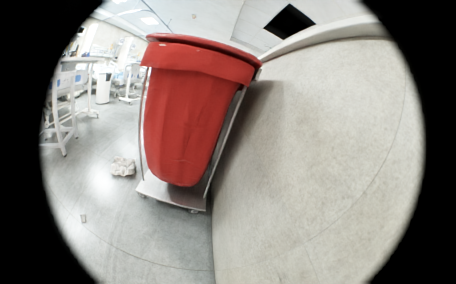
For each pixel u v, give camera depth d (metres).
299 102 0.222
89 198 0.284
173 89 0.334
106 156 0.618
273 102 0.334
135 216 0.436
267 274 0.134
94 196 0.324
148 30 2.113
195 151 0.464
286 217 0.175
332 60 0.127
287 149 0.234
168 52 0.241
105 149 0.660
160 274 0.234
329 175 0.126
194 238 0.505
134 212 0.453
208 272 0.343
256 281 0.142
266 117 0.357
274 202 0.222
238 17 1.444
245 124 0.530
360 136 0.087
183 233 0.506
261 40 2.220
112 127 0.945
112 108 1.305
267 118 0.349
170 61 0.257
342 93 0.117
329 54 0.131
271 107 0.340
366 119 0.078
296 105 0.230
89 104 0.706
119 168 0.587
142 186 0.534
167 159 0.451
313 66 0.181
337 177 0.112
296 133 0.217
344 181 0.100
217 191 0.697
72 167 0.276
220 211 0.539
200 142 0.452
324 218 0.107
